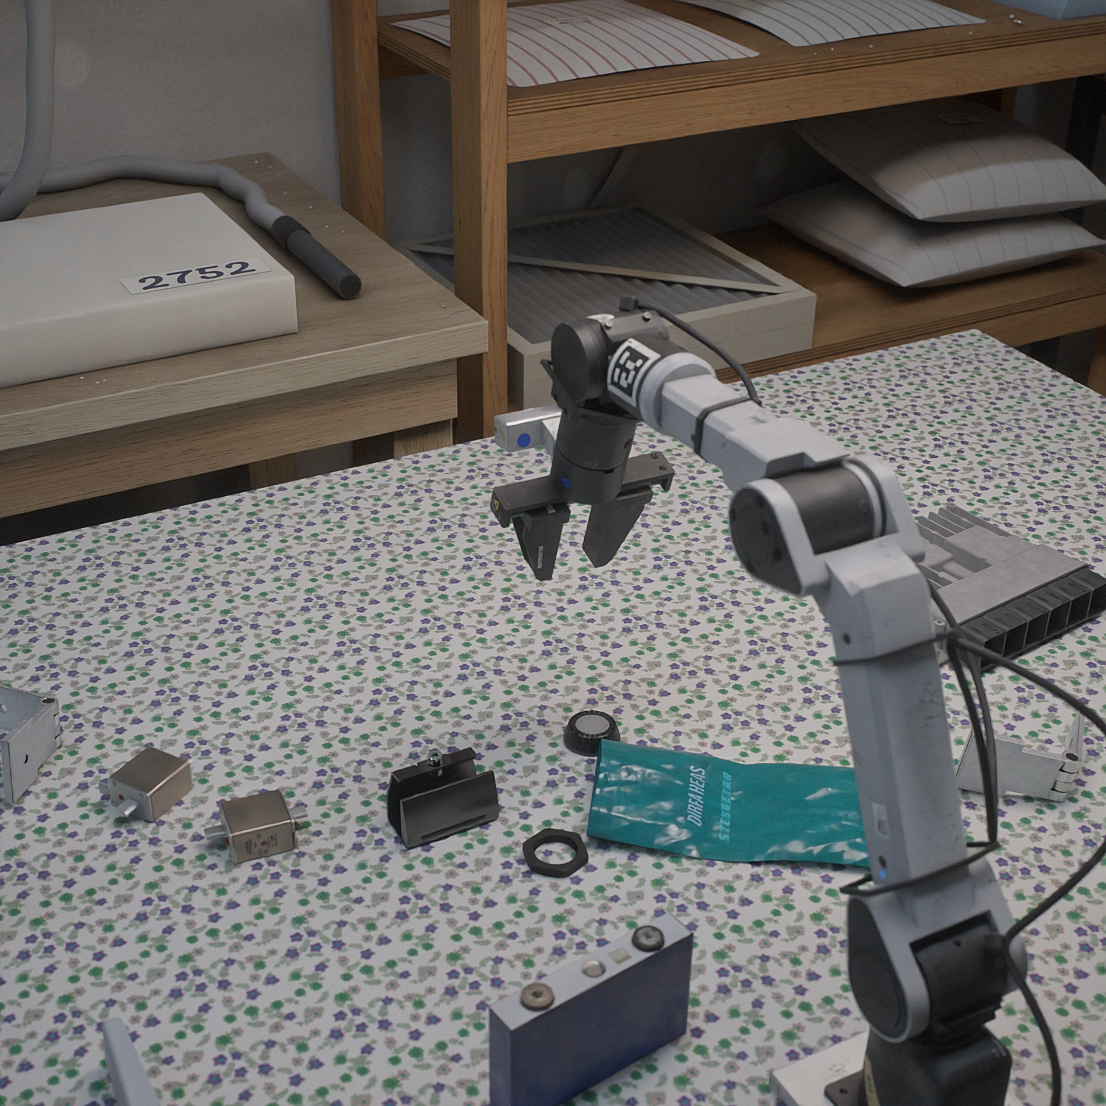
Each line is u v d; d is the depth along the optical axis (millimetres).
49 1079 1098
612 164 2803
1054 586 1574
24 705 1411
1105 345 2922
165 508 2694
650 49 2248
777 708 1468
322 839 1310
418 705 1467
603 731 1410
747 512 995
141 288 1804
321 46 2465
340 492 1808
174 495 2691
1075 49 2490
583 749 1404
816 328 2574
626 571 1670
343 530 1736
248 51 2415
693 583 1651
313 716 1452
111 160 2336
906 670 962
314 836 1313
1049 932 1227
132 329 1783
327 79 2493
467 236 2181
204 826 1322
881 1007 988
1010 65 2443
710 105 2222
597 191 2813
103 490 1809
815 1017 1152
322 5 2437
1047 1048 963
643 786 1329
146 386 1753
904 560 979
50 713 1383
